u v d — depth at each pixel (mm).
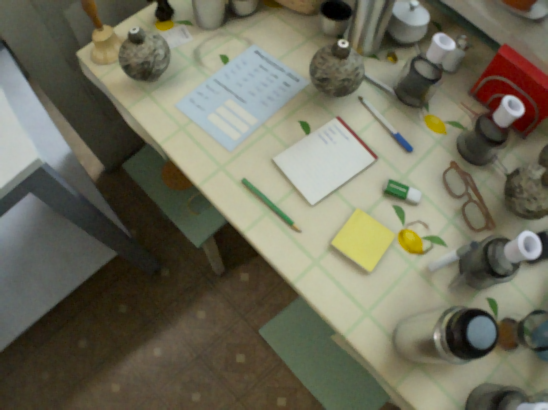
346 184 626
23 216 1150
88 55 730
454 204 614
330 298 563
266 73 704
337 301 561
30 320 1034
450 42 558
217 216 935
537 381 509
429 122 670
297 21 756
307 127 663
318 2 715
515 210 549
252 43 733
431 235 596
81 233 1131
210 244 1062
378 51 728
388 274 575
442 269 576
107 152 1364
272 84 694
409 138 657
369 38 673
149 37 609
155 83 699
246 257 1350
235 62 714
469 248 450
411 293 564
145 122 668
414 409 512
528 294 559
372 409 779
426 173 634
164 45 621
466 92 697
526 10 627
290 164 632
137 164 985
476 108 684
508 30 609
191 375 1209
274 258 584
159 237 1374
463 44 638
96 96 1141
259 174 632
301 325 846
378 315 553
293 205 613
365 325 548
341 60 583
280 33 743
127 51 603
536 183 515
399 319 551
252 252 1356
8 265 1092
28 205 1163
